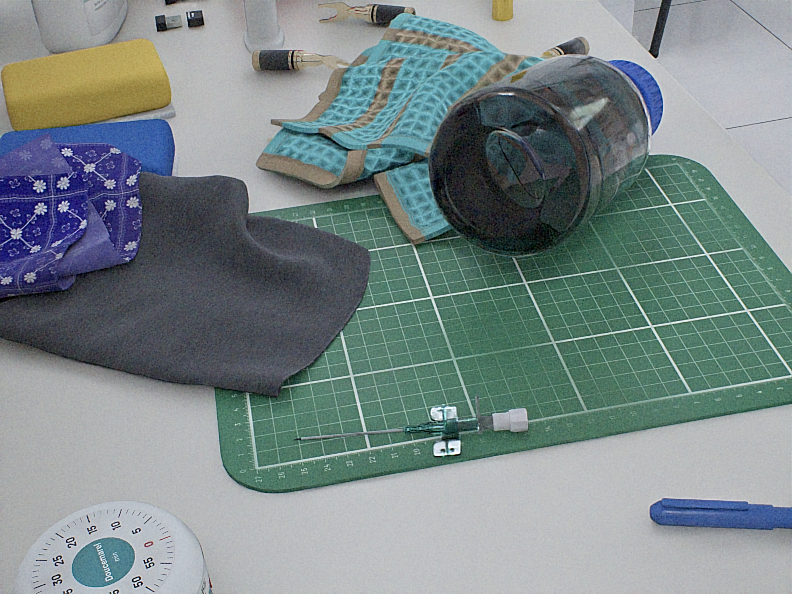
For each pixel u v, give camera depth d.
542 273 0.595
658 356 0.538
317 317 0.572
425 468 0.491
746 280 0.581
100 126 0.681
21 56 0.845
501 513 0.469
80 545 0.407
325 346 0.554
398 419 0.513
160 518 0.415
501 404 0.517
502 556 0.451
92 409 0.532
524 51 0.809
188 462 0.502
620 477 0.482
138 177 0.627
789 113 2.348
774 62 2.532
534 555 0.451
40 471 0.502
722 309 0.564
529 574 0.444
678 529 0.458
